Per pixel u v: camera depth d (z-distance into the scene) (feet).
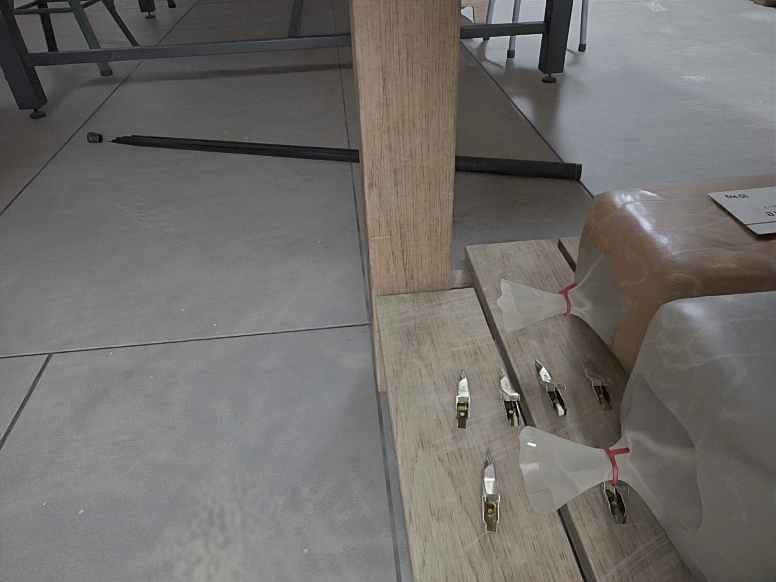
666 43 6.632
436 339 1.857
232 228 3.543
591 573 1.246
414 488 1.415
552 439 1.228
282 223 3.570
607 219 1.683
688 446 1.098
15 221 3.727
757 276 1.409
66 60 5.090
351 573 1.777
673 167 3.996
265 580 1.770
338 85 5.818
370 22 1.519
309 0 9.730
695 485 1.087
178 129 4.976
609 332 1.651
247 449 2.176
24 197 4.008
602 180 3.877
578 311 1.702
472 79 5.808
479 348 1.815
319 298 2.928
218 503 1.993
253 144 4.387
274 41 5.161
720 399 1.065
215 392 2.423
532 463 1.293
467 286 2.200
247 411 2.330
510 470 1.446
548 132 4.598
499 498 1.307
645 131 4.538
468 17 8.168
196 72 6.408
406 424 1.579
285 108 5.312
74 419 2.331
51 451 2.204
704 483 1.068
